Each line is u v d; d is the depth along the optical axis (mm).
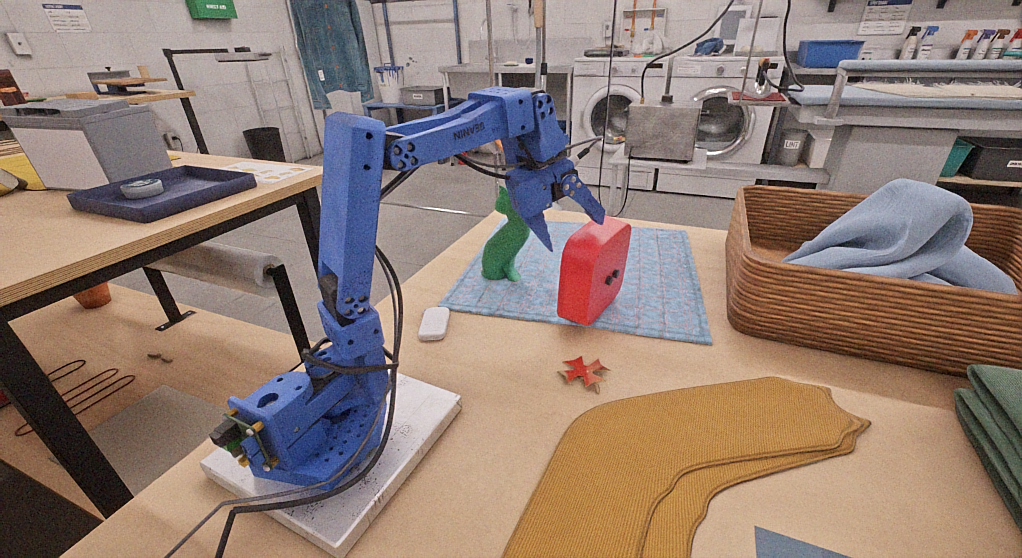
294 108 4531
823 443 365
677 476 343
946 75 1272
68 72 2899
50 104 890
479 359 483
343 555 299
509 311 558
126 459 991
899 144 1589
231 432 290
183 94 2936
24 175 1055
